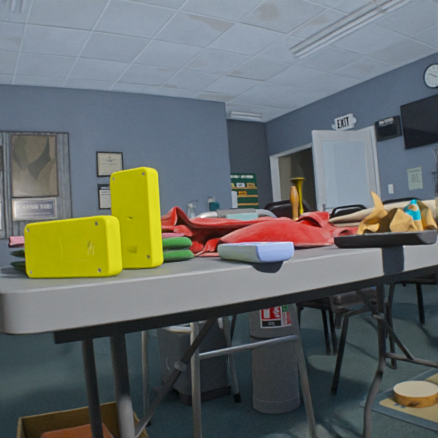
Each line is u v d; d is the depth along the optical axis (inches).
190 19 144.36
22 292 15.06
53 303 15.56
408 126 193.13
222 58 181.33
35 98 190.92
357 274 23.83
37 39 146.20
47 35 144.28
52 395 81.76
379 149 213.50
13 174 183.53
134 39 156.43
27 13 127.26
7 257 181.49
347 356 95.58
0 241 180.34
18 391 84.11
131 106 215.27
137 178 22.14
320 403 70.29
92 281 16.73
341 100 233.93
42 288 15.44
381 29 157.35
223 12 140.97
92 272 18.31
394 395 66.60
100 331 19.12
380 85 209.43
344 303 77.47
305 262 21.87
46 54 160.15
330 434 58.39
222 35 158.86
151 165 219.22
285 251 20.04
